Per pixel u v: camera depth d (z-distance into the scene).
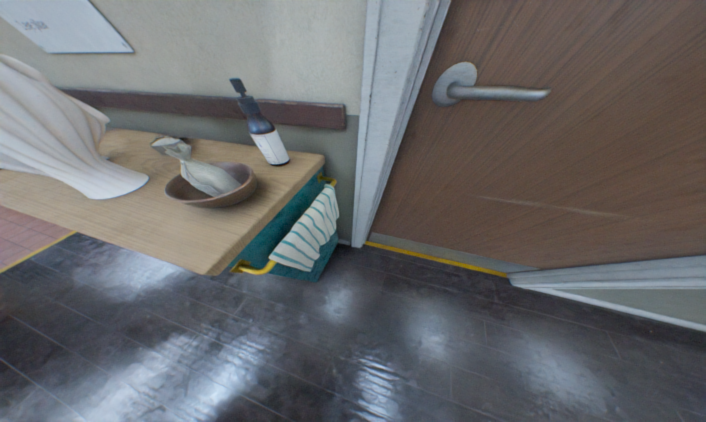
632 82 0.207
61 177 0.248
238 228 0.239
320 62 0.232
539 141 0.295
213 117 0.373
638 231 0.420
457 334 0.783
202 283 0.970
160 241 0.226
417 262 1.031
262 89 0.291
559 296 0.884
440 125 0.316
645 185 0.314
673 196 0.319
